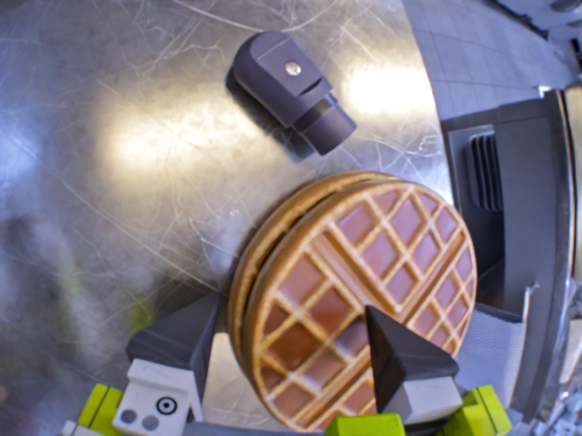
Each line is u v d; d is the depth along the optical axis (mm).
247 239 159
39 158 111
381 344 118
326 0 169
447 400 81
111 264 131
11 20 89
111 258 131
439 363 95
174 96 139
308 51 166
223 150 151
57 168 116
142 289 138
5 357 100
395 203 149
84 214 124
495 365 595
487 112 561
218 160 150
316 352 136
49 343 115
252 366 124
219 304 136
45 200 115
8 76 96
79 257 124
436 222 164
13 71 97
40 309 114
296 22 162
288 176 166
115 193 131
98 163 126
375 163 189
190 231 147
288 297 129
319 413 143
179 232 145
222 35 145
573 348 418
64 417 115
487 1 1587
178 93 139
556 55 2359
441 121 704
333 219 134
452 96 1351
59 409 114
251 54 125
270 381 129
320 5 167
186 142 143
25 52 99
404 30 197
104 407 74
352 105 180
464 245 176
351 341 146
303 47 165
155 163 138
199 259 150
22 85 101
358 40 180
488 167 683
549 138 430
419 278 160
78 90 117
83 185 123
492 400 78
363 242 142
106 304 130
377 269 149
